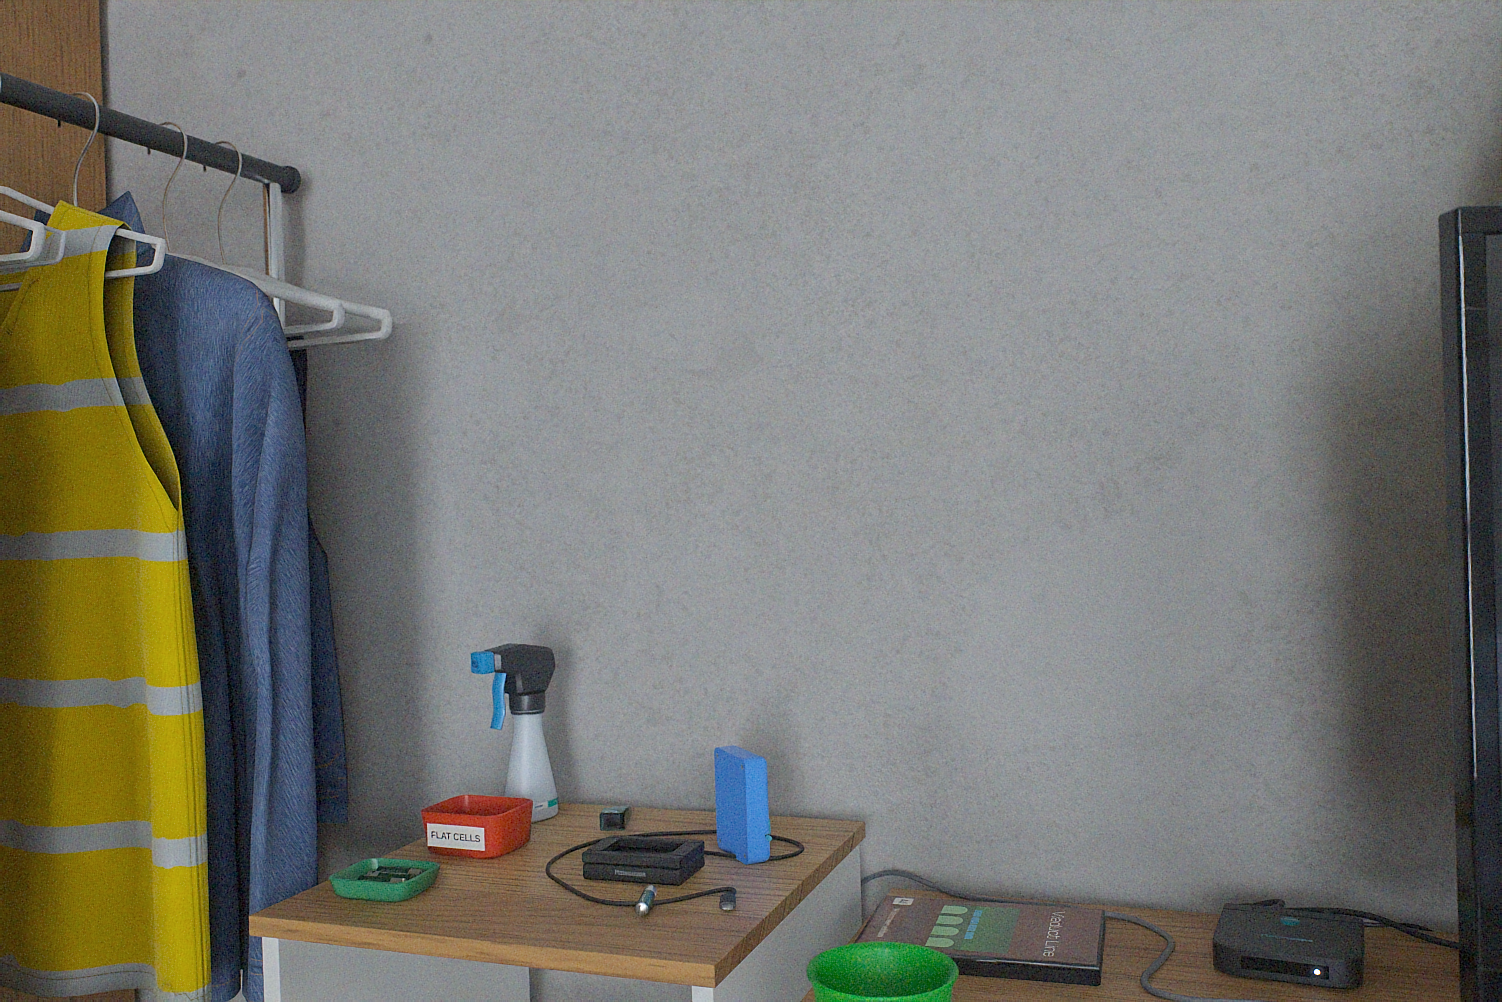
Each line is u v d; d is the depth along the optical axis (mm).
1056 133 1174
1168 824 1151
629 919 943
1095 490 1168
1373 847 1092
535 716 1246
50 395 1023
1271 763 1120
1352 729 1096
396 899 996
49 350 1024
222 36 1510
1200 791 1141
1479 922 653
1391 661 1085
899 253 1228
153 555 978
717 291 1295
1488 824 652
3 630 1055
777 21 1267
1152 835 1156
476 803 1187
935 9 1211
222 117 1513
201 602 1100
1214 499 1132
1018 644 1195
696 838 1162
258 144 1495
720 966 855
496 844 1110
